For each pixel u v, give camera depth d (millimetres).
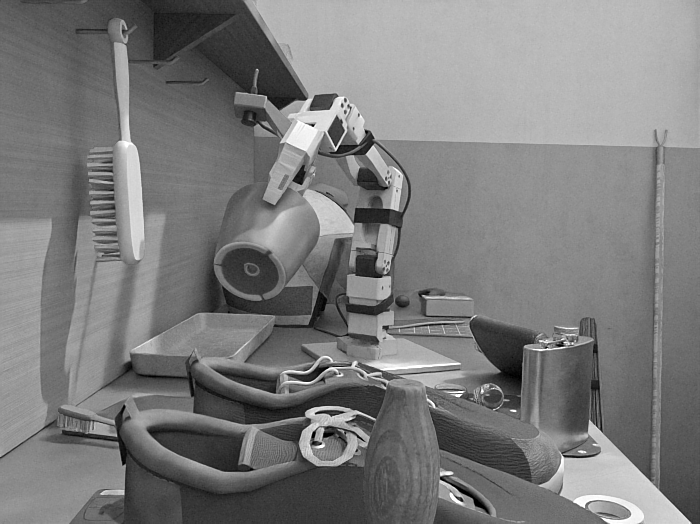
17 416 574
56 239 634
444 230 1732
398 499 215
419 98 1706
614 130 1697
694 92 1682
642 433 1759
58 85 629
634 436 1761
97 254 730
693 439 1756
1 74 533
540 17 1680
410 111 1710
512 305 1743
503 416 516
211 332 1073
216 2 833
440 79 1701
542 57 1688
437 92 1704
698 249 1715
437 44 1694
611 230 1718
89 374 719
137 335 864
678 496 1770
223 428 375
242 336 1049
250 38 1015
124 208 652
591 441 624
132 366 813
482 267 1737
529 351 572
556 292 1736
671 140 1694
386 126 1715
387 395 222
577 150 1704
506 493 368
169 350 934
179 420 367
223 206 1335
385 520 217
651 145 1697
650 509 491
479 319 843
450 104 1705
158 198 931
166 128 956
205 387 453
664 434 1757
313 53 1706
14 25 550
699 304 1726
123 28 665
